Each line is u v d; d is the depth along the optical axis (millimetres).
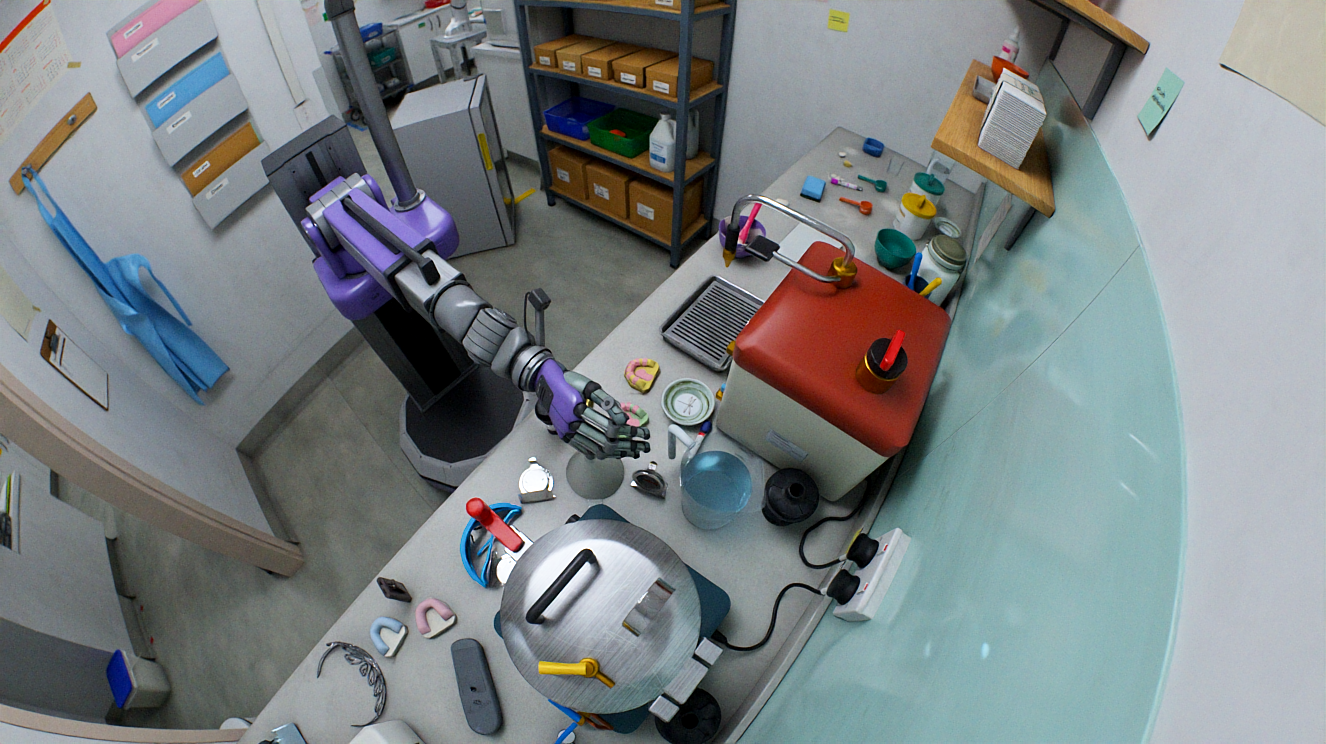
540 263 2257
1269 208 67
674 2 1196
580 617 421
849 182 1247
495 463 746
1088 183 357
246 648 1107
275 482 1539
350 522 1484
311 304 1587
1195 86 130
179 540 1291
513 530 513
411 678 533
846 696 328
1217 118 108
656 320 923
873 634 377
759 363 563
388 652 541
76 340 560
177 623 1060
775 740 379
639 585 444
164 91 592
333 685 501
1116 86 305
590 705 378
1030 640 167
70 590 582
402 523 1504
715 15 1278
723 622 612
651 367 844
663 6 1229
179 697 853
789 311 591
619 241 2351
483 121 1714
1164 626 82
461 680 522
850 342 565
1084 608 141
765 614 617
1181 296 155
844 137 1425
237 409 1424
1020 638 177
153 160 682
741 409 677
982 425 434
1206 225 132
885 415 506
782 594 623
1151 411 157
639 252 2304
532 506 707
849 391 524
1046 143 600
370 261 612
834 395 524
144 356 919
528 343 566
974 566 284
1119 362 210
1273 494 50
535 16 1663
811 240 1066
